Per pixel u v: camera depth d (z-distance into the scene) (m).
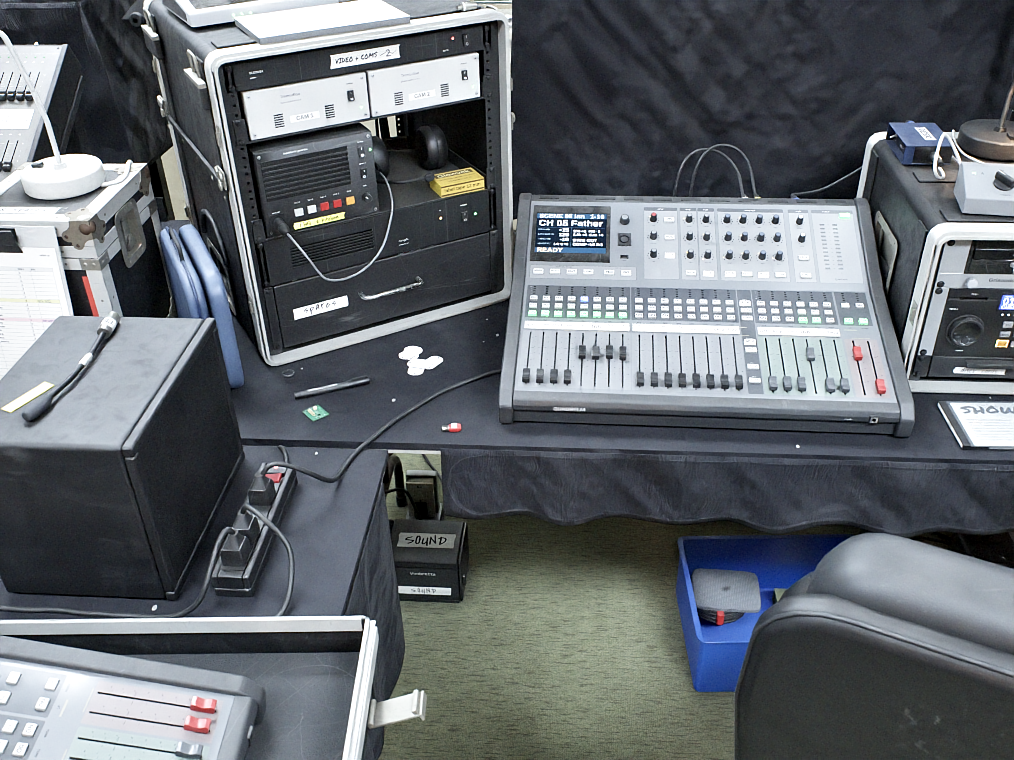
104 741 1.021
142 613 1.328
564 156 2.193
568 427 1.659
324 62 1.624
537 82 2.097
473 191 1.885
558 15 2.043
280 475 1.502
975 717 0.907
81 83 2.095
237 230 1.686
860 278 1.796
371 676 1.147
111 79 2.354
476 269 1.975
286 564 1.400
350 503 1.508
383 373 1.811
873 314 1.738
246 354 1.877
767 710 1.048
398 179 1.941
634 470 1.631
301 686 1.184
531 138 2.147
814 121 2.096
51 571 1.324
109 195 1.715
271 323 1.809
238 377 1.756
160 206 2.377
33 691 1.046
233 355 1.729
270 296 1.781
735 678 2.069
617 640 2.222
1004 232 1.543
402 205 1.834
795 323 1.731
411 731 2.032
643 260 1.848
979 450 1.583
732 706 2.066
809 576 1.028
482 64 1.845
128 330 1.429
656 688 2.109
